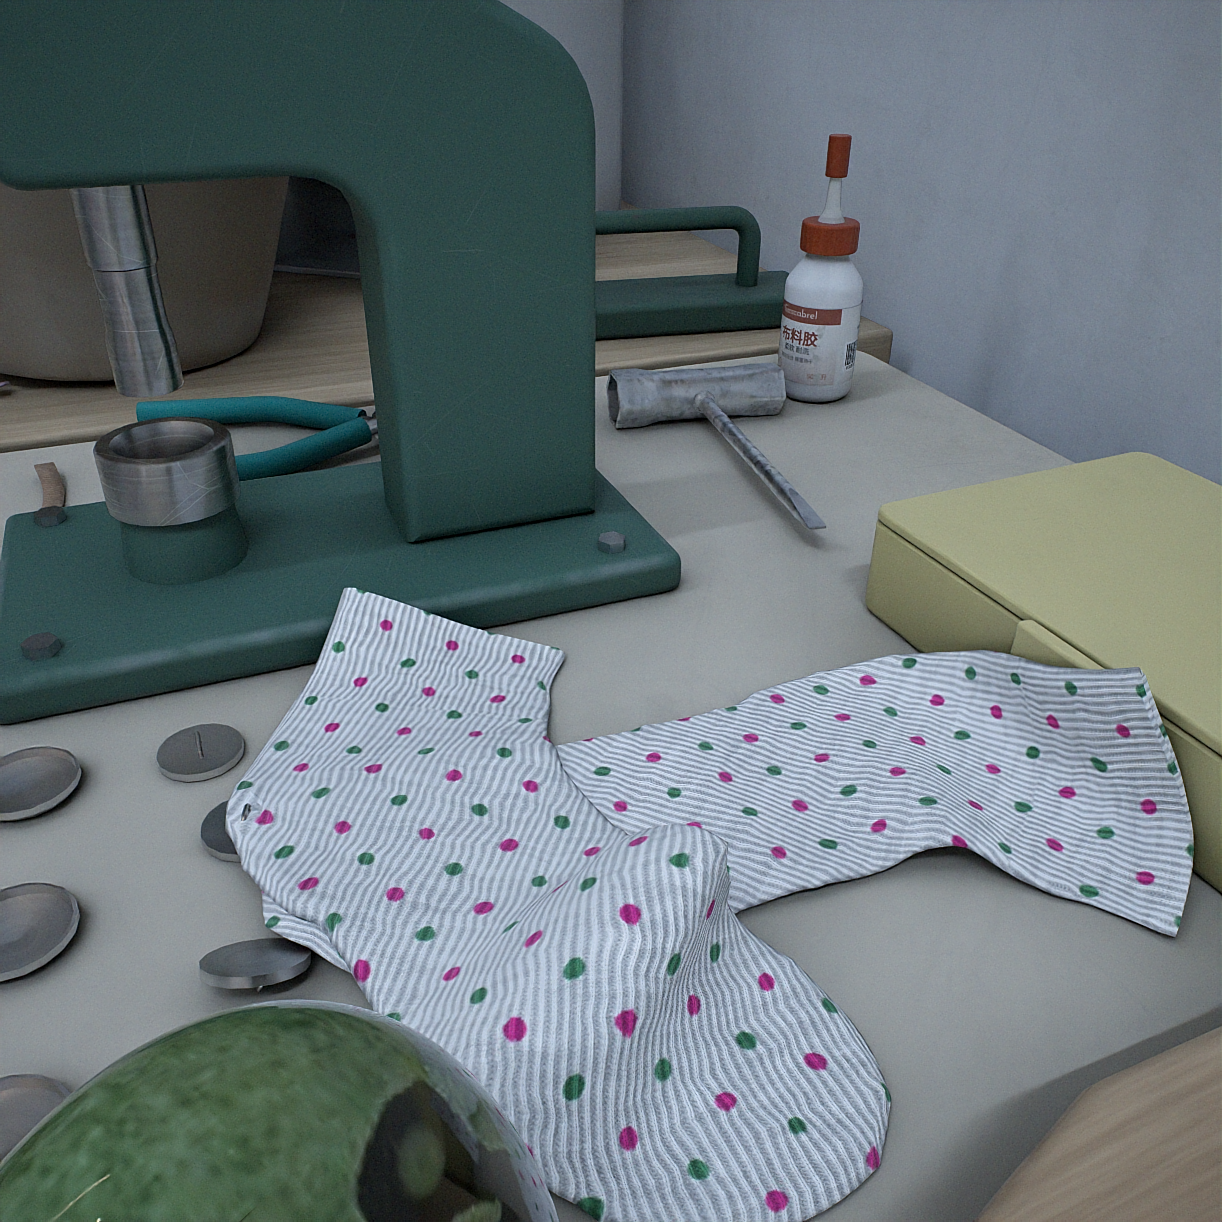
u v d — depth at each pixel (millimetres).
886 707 292
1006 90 508
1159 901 232
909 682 298
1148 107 439
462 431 332
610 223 564
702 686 306
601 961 192
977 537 308
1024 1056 204
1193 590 284
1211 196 421
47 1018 209
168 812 259
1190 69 419
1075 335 497
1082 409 502
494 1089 180
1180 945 227
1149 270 453
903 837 244
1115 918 233
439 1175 82
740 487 419
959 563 296
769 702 293
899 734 281
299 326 591
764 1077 196
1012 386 541
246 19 259
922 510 323
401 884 229
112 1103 72
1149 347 461
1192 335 440
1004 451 451
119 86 256
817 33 635
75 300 470
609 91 773
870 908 235
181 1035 79
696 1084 194
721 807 254
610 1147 181
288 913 226
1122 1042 207
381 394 338
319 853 239
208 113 265
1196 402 445
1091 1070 202
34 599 316
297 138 276
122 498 309
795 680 303
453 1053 187
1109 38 450
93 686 289
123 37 252
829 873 239
